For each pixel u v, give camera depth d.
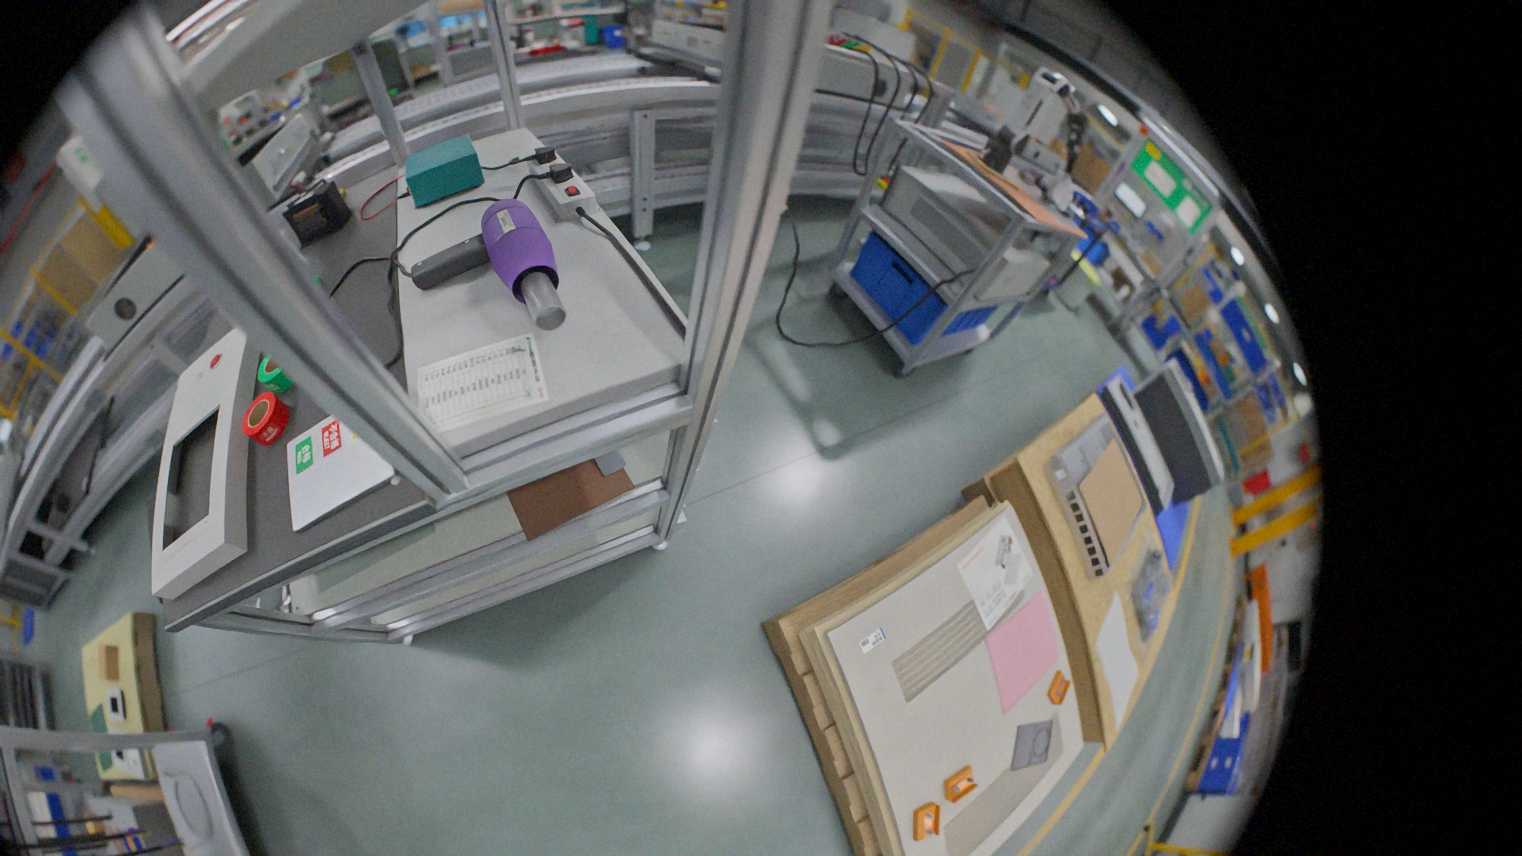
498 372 0.420
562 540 0.696
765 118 0.142
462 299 0.467
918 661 0.757
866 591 0.921
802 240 1.583
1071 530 0.765
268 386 0.419
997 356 1.355
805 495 1.150
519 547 0.686
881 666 0.743
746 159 0.169
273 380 0.413
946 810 0.598
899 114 1.010
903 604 0.785
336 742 0.931
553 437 0.430
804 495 1.150
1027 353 1.376
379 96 0.481
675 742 0.939
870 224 0.992
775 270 1.494
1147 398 0.954
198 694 0.949
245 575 0.351
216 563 0.342
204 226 0.084
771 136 0.154
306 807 0.843
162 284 0.663
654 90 0.891
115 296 0.531
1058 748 0.587
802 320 1.389
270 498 0.382
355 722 0.956
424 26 2.815
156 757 0.686
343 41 0.203
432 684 1.001
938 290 0.882
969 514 0.974
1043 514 0.795
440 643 1.040
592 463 0.717
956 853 0.545
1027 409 1.254
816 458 1.190
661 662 1.011
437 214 0.546
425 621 0.937
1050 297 1.595
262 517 0.374
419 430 0.303
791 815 0.845
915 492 1.140
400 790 0.890
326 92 3.130
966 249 0.785
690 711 0.965
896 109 0.995
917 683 0.721
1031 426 1.223
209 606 0.340
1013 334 1.419
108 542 1.190
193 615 0.337
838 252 1.204
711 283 0.278
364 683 0.998
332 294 0.500
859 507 1.131
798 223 1.638
